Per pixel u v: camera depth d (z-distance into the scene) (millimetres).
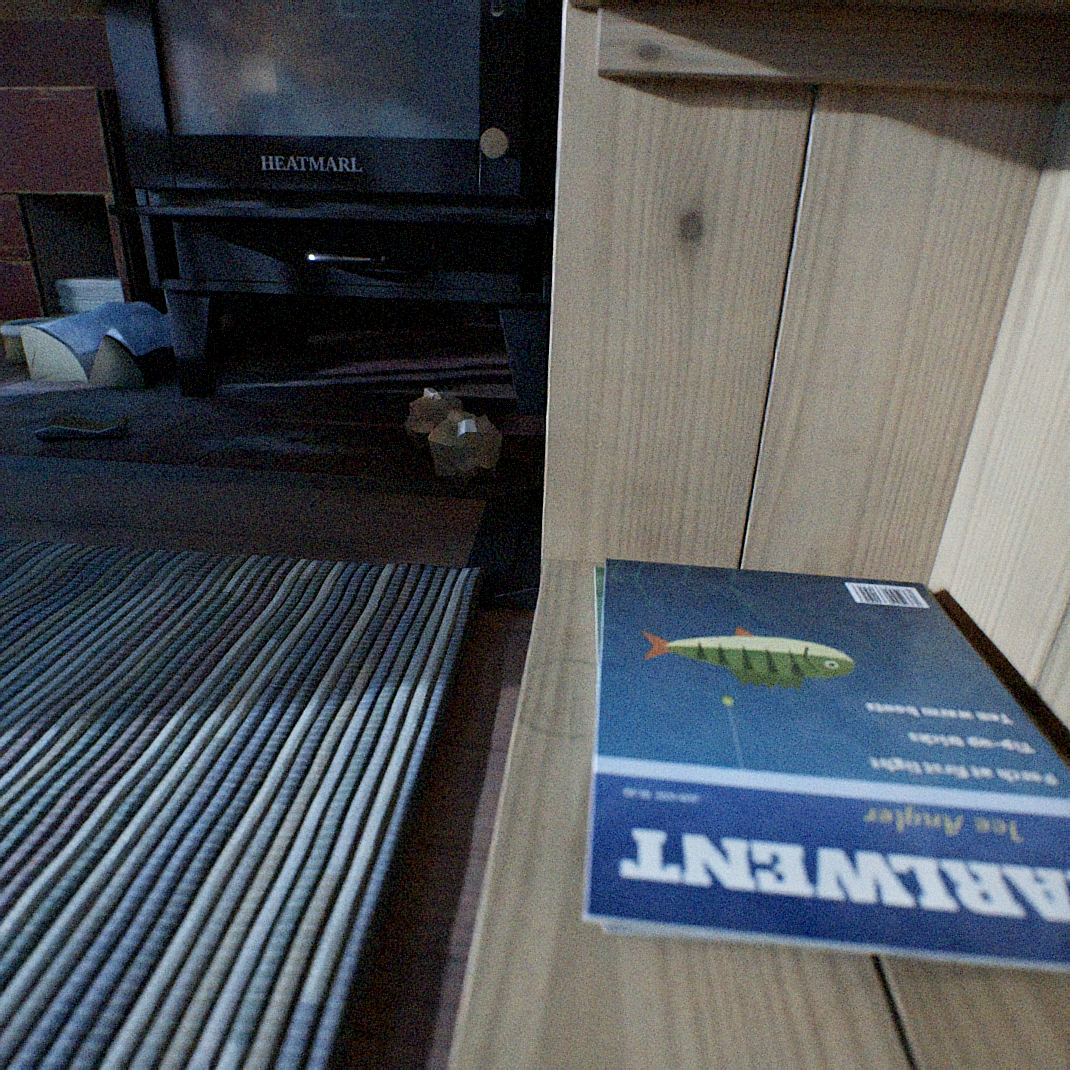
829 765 303
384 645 519
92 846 346
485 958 235
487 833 373
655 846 261
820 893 244
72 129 1493
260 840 355
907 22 354
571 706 360
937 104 382
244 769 400
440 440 805
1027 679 376
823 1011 222
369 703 453
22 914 309
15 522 708
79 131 1494
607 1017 219
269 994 280
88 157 1514
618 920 233
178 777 391
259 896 325
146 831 357
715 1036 214
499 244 1015
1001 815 278
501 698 478
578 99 397
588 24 382
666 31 366
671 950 240
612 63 374
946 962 238
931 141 389
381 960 306
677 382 456
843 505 479
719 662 371
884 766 303
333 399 1183
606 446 477
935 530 480
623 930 239
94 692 455
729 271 427
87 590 577
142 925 310
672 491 486
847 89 383
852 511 480
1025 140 385
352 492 814
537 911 252
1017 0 327
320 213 924
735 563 503
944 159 392
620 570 464
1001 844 265
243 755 410
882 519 480
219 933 308
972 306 421
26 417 1033
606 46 371
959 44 356
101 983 285
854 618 417
